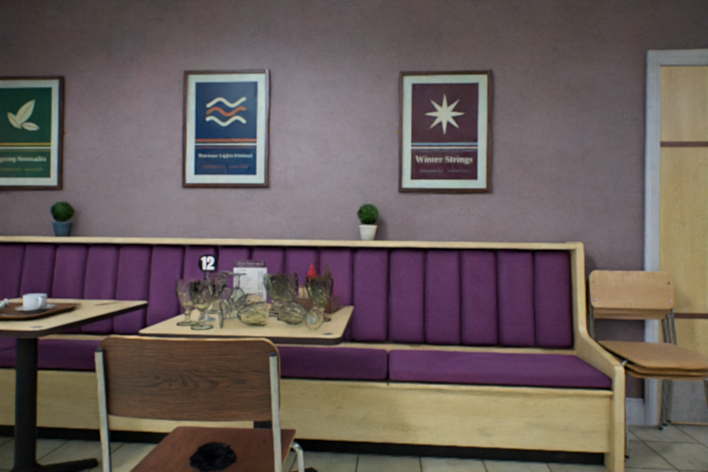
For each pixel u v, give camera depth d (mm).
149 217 2846
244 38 2809
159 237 2841
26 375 1872
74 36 2892
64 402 2268
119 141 2865
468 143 2689
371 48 2750
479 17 2703
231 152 2795
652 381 2600
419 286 2571
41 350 2366
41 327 1573
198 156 2811
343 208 2756
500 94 2691
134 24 2863
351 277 2618
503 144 2688
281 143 2787
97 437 2316
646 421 2597
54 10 2904
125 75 2865
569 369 2135
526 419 2100
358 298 2580
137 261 2708
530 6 2682
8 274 2759
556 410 2090
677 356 2146
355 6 2759
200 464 1193
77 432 2325
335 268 2616
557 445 2089
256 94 2786
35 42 2912
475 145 2686
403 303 2563
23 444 1867
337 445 2225
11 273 2755
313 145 2772
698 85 2614
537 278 2538
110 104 2871
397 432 2144
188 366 1043
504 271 2542
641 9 2635
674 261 2617
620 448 2030
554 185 2664
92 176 2876
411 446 2198
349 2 2762
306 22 2781
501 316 2524
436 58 2721
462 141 2691
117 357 1058
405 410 2142
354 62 2757
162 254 2700
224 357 1040
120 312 1973
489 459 2170
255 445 1331
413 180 2711
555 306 2500
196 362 1041
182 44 2839
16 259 2763
